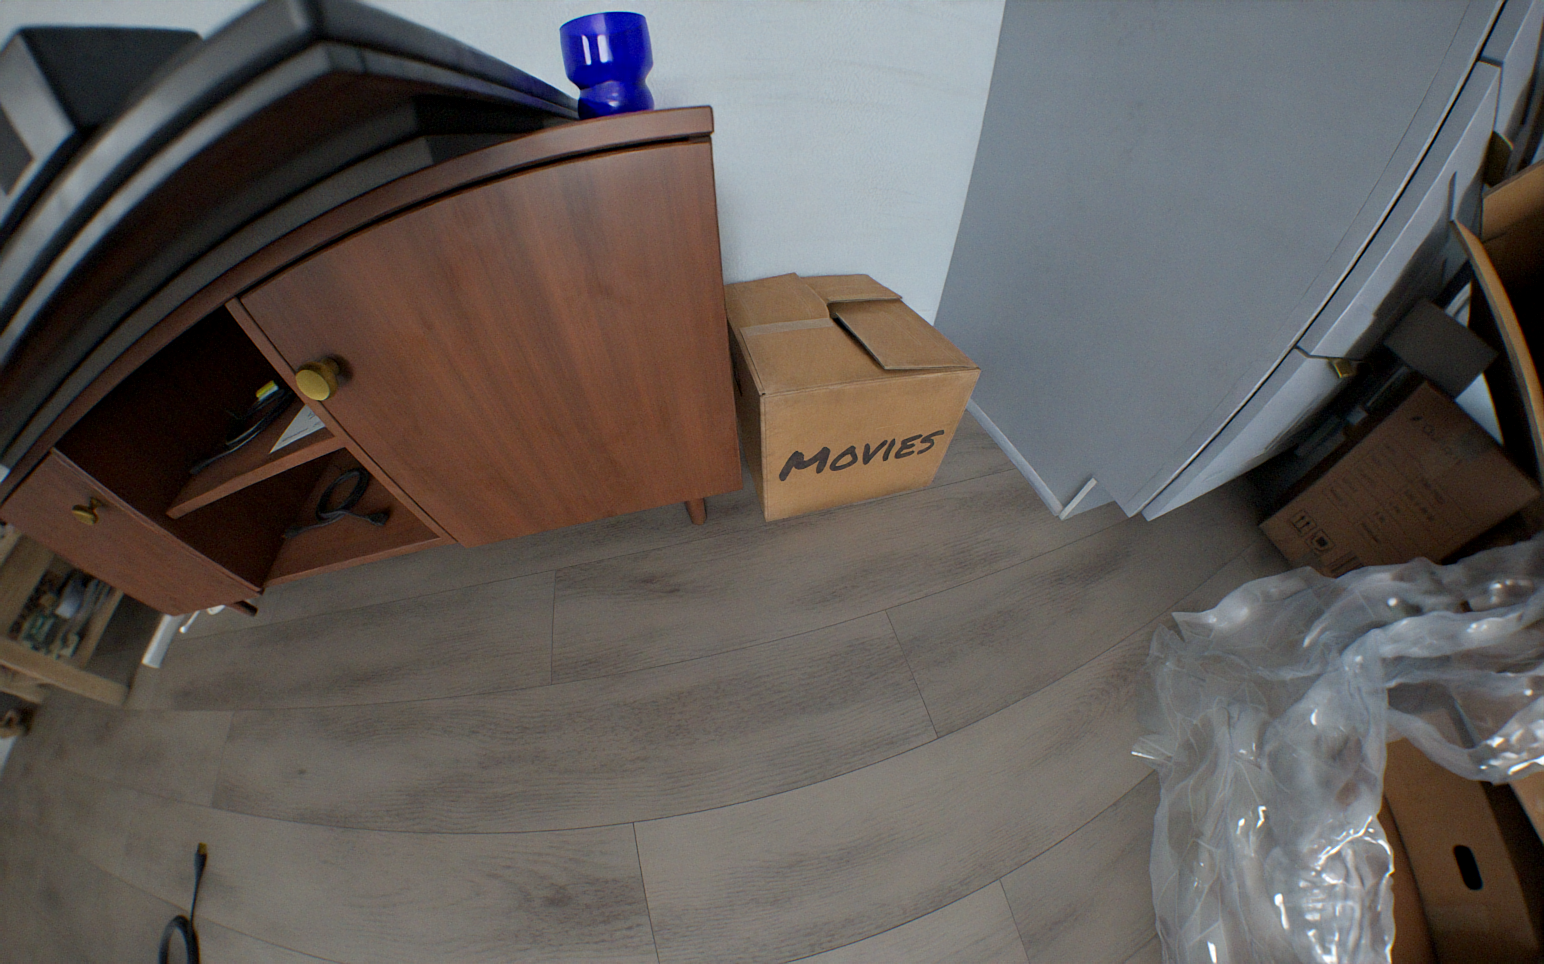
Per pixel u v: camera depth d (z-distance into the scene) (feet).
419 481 0.997
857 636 1.536
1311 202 0.422
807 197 1.781
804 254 2.055
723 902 0.925
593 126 0.503
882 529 1.873
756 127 1.439
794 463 1.601
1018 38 1.038
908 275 2.296
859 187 1.778
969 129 1.548
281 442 0.832
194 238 0.222
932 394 1.474
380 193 0.438
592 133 0.512
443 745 1.181
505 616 1.575
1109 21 0.658
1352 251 0.369
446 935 0.724
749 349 1.450
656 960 0.787
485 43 0.823
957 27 1.096
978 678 1.390
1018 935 0.771
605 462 1.185
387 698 1.268
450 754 1.163
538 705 1.333
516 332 0.776
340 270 0.501
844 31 1.112
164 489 0.645
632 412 1.066
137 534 0.564
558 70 1.018
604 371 0.937
